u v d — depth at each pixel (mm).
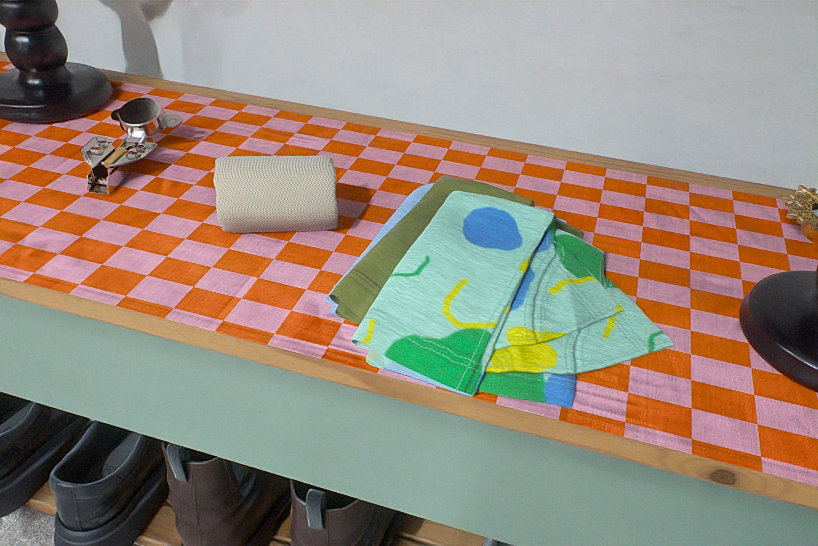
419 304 432
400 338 420
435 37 686
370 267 461
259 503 710
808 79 608
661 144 678
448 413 447
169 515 780
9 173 574
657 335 443
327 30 716
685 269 507
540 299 448
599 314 450
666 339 441
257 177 489
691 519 435
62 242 501
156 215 534
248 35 746
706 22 607
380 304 432
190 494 636
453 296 437
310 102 769
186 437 553
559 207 569
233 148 626
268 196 490
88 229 515
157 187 567
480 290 444
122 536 735
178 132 647
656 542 456
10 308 527
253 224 499
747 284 496
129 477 735
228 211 488
